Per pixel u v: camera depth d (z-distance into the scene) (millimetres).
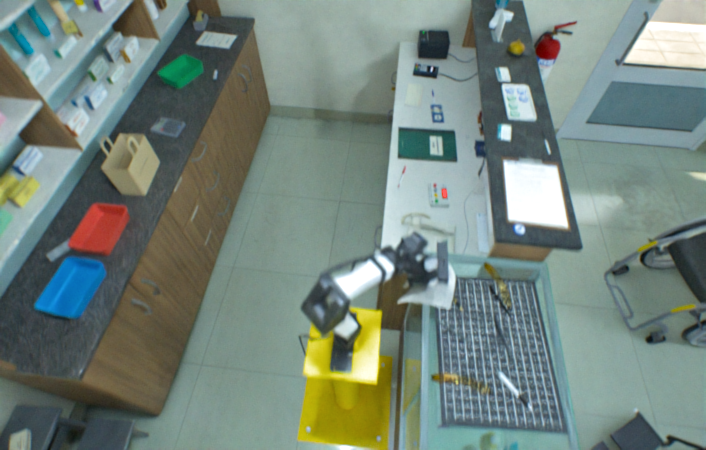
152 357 1842
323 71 2975
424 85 2415
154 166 1861
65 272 1539
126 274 1570
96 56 1879
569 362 2214
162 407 1979
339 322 1003
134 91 2182
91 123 1634
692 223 2154
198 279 2246
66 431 1863
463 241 1781
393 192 1940
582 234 2699
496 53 2066
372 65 2885
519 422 1161
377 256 1003
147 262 1727
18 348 1402
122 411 2059
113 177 1700
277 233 2691
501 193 1536
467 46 2641
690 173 3018
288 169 3022
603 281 2499
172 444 1975
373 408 2063
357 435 1992
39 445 1540
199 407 2072
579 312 2381
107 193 1802
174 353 2049
